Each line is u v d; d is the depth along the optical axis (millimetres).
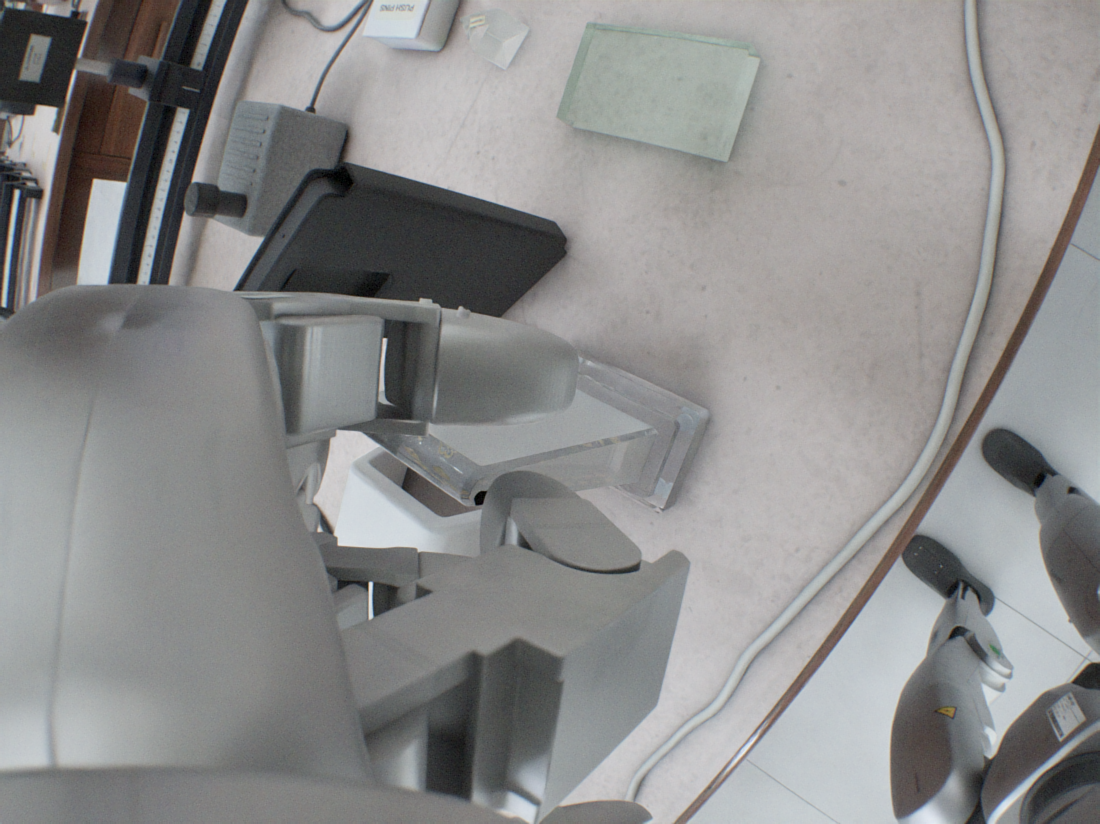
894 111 253
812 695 1147
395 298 304
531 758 67
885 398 271
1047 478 794
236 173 429
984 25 222
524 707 67
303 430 101
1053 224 220
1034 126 218
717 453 319
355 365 110
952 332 251
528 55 360
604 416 295
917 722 509
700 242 314
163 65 458
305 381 99
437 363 122
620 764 366
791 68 277
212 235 586
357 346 109
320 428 105
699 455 324
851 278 274
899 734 525
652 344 334
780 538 304
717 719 329
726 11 290
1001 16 216
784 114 282
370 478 355
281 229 233
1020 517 920
